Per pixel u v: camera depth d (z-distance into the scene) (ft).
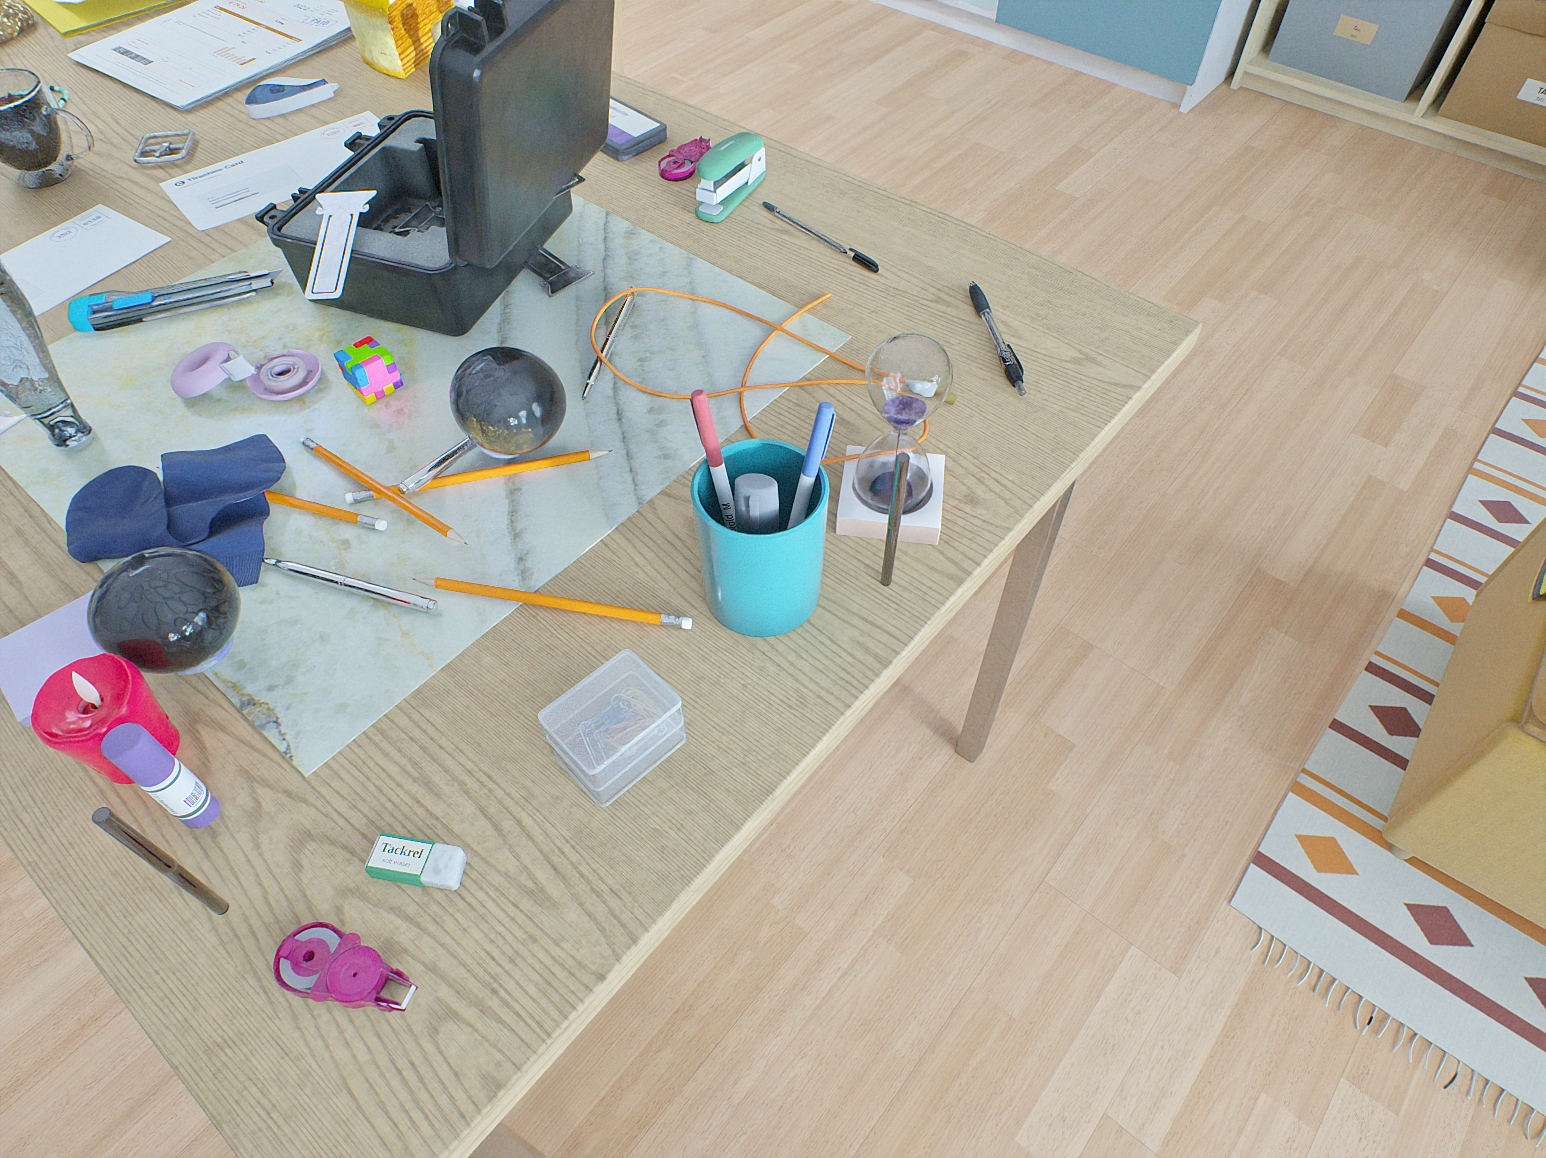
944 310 2.704
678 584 2.120
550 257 2.853
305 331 2.647
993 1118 3.640
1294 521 5.442
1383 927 4.052
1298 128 8.082
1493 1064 3.735
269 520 2.230
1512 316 6.553
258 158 3.199
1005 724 4.661
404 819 1.789
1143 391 2.513
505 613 2.067
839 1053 3.778
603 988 1.620
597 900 1.696
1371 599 5.109
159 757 1.622
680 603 2.089
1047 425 2.422
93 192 3.084
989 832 4.329
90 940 1.657
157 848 1.494
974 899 4.145
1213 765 4.526
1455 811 3.733
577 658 2.004
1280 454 5.764
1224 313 6.582
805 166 3.167
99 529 2.180
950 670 4.849
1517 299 6.666
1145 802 4.414
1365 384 6.140
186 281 2.787
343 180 2.717
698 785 1.829
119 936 1.661
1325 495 5.562
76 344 2.616
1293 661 4.875
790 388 2.508
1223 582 5.181
